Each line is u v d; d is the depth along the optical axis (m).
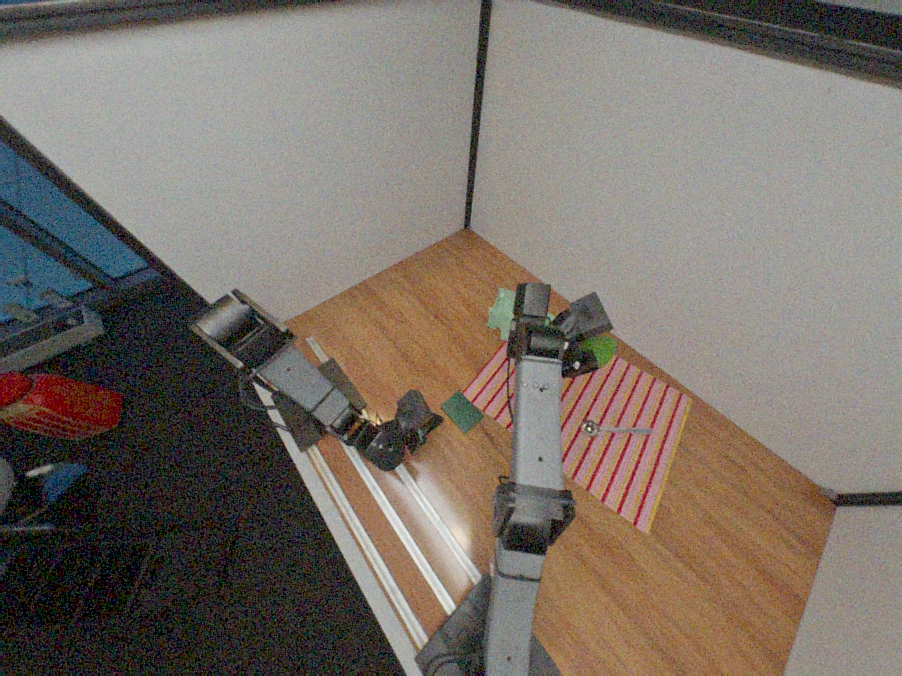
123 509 1.304
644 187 0.622
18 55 0.344
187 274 0.626
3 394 1.128
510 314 0.903
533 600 0.377
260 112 0.529
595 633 0.530
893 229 0.409
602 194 0.698
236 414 1.560
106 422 1.424
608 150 0.635
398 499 0.640
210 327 0.365
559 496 0.338
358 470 0.651
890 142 0.374
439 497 0.644
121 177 0.468
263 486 1.375
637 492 0.659
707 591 0.568
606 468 0.686
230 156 0.542
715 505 0.652
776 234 0.505
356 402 0.732
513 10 0.625
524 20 0.620
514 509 0.316
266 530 1.281
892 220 0.405
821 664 0.479
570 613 0.544
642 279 0.739
